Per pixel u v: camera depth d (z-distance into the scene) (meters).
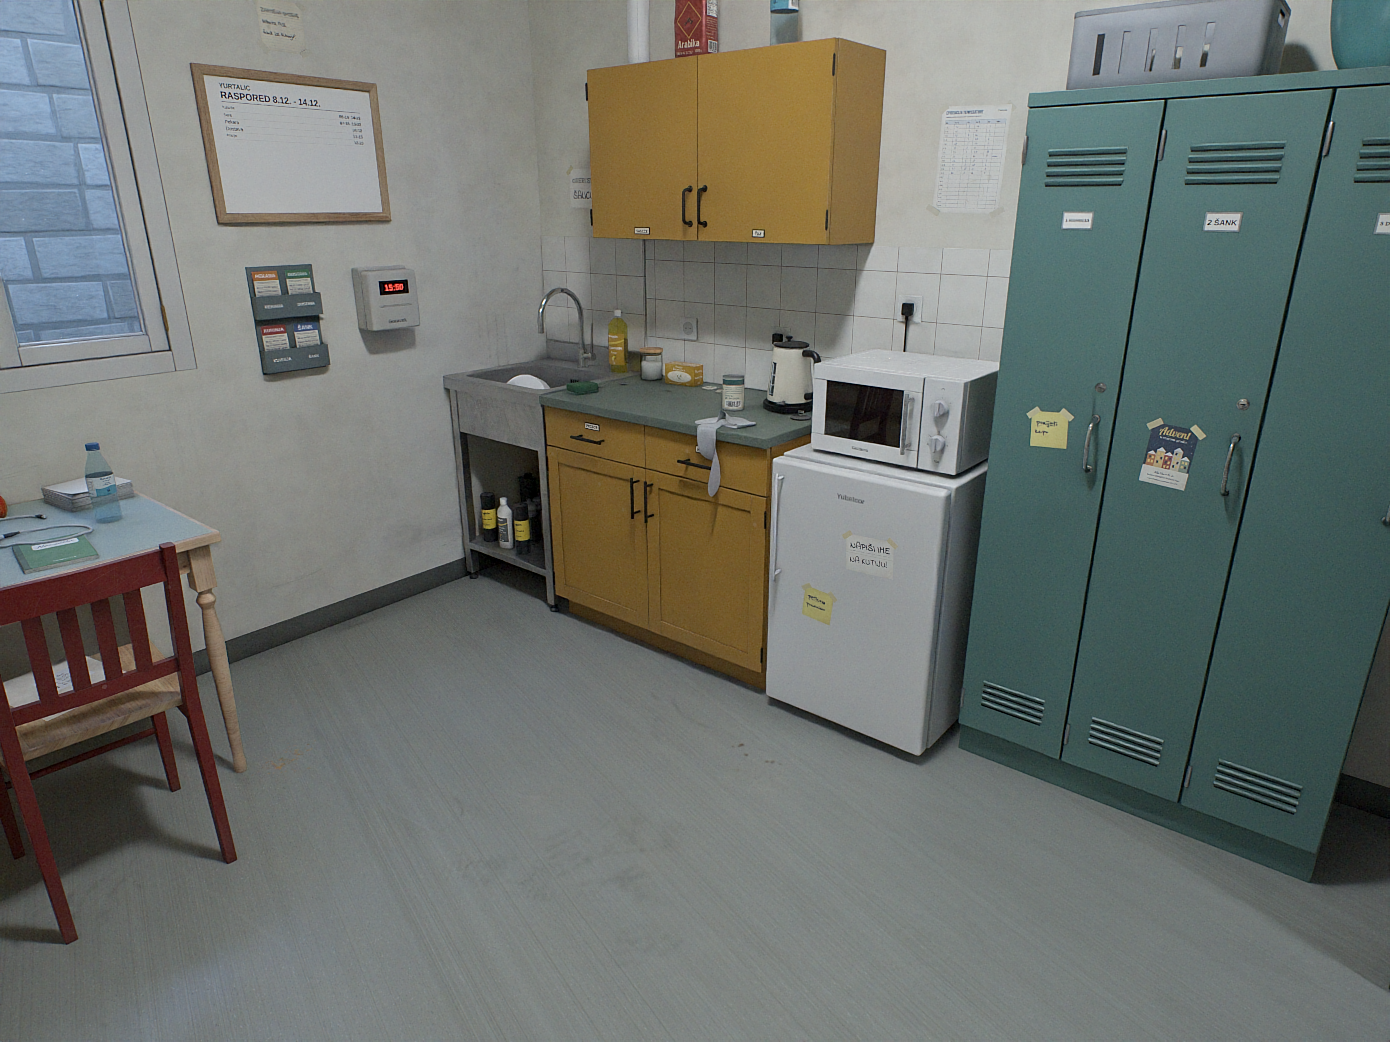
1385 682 2.292
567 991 1.845
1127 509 2.152
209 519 3.005
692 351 3.462
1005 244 2.612
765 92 2.645
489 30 3.437
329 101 3.008
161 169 2.676
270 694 2.966
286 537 3.232
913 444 2.435
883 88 2.714
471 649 3.267
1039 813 2.386
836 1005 1.813
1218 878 2.156
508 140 3.611
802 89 2.567
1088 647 2.304
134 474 2.795
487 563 3.991
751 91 2.674
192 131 2.719
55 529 2.340
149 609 2.916
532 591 3.759
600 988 1.852
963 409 2.332
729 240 2.865
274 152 2.905
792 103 2.598
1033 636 2.394
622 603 3.252
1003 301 2.649
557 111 3.597
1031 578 2.354
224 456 2.999
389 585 3.611
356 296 3.222
